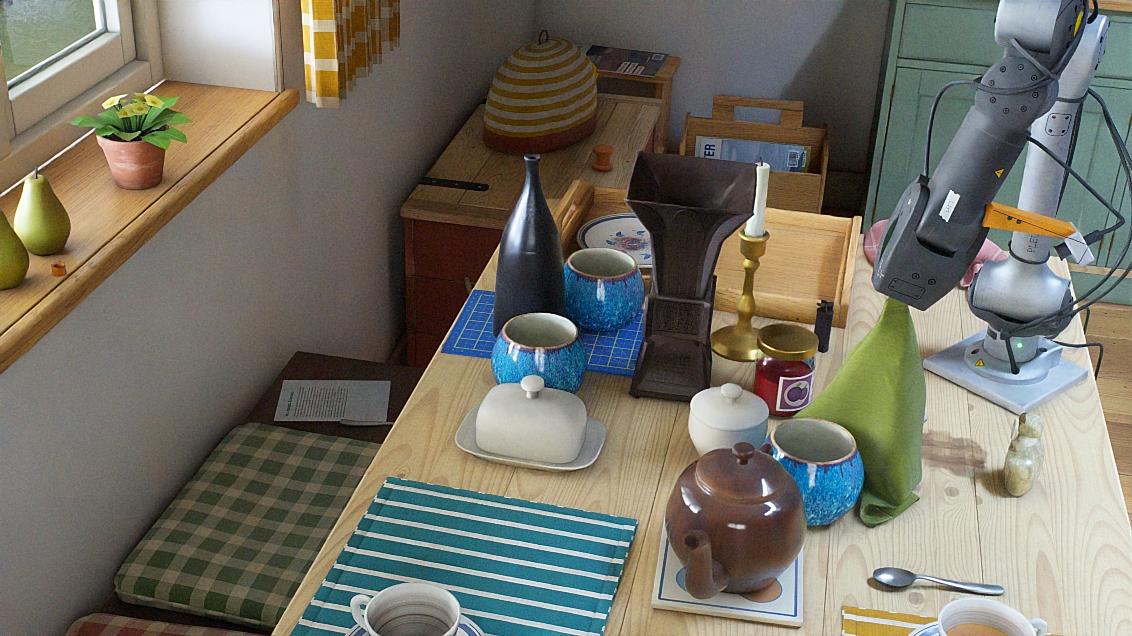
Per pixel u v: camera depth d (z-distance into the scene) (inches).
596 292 73.21
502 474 63.40
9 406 63.42
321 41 83.61
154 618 72.30
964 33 136.25
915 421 61.29
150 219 72.82
